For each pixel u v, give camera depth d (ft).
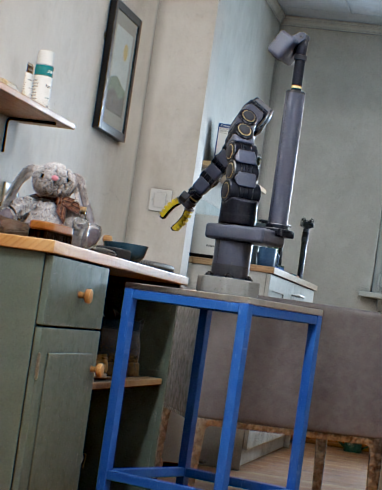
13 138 13.619
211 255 20.282
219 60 22.420
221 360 15.493
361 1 25.474
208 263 20.146
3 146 13.317
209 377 15.457
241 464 20.639
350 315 15.897
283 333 15.676
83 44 15.405
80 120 15.646
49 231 10.445
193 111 18.160
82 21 15.267
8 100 12.210
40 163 14.497
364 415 15.897
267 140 27.366
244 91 24.792
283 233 12.120
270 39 26.667
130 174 18.008
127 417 14.358
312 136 27.244
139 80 17.859
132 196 18.187
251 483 12.574
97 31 15.847
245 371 15.553
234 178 12.236
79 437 11.185
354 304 26.865
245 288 12.050
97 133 16.349
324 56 27.335
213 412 15.464
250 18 24.485
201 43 18.217
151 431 14.310
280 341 15.663
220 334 15.500
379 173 26.997
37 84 13.309
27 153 14.068
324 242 27.044
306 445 26.077
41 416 10.139
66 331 10.522
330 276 26.975
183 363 16.007
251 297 12.123
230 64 23.305
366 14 26.430
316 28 27.403
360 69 27.212
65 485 10.969
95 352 11.378
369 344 15.932
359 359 15.892
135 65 17.266
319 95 27.288
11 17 13.154
